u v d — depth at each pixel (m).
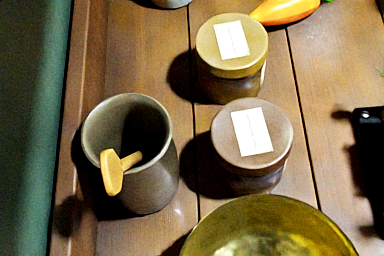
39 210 0.426
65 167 0.464
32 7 0.444
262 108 0.507
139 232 0.527
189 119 0.593
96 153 0.485
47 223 0.445
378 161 0.538
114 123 0.499
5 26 0.379
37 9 0.458
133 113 0.493
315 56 0.630
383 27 0.648
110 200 0.547
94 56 0.573
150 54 0.646
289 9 0.625
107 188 0.349
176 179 0.517
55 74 0.501
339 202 0.532
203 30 0.563
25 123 0.407
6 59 0.376
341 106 0.591
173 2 0.667
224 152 0.484
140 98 0.469
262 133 0.492
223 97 0.586
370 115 0.567
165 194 0.506
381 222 0.508
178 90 0.615
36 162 0.427
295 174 0.551
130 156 0.445
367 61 0.622
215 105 0.602
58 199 0.448
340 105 0.592
